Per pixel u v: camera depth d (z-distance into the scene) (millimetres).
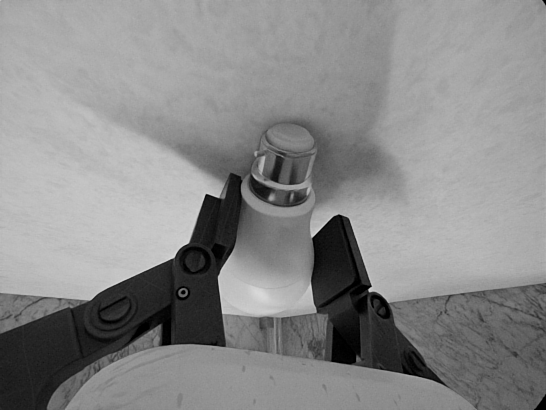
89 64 70
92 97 79
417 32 65
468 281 324
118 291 57
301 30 64
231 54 68
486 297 375
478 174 120
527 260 246
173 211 144
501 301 363
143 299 59
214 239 75
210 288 63
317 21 62
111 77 73
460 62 72
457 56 71
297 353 560
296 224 92
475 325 372
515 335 340
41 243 179
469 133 96
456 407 56
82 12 59
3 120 86
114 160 105
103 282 281
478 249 215
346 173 117
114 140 95
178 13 60
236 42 66
